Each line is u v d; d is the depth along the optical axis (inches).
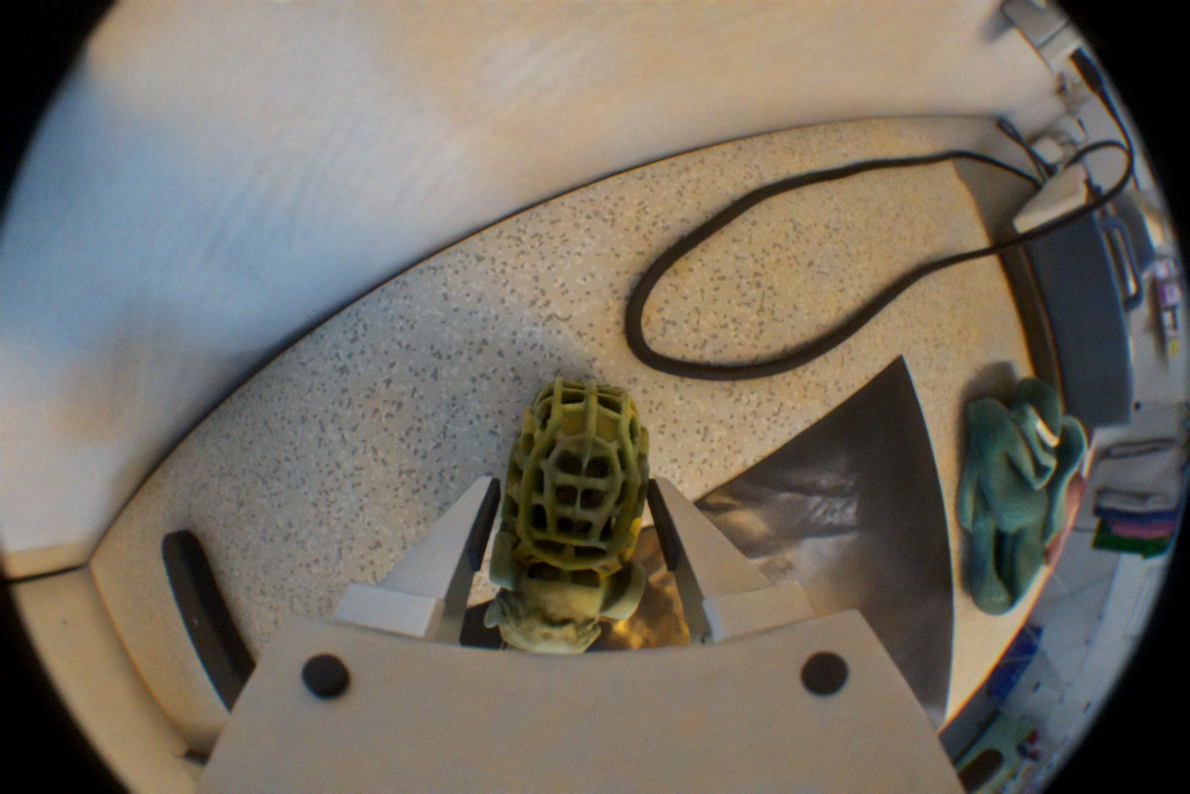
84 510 3.37
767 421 6.57
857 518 6.48
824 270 6.94
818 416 6.65
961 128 8.50
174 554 4.75
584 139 5.56
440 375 6.32
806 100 6.22
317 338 6.23
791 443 6.52
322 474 6.02
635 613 6.10
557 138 5.26
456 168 4.89
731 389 6.58
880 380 6.77
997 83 5.20
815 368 6.73
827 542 6.40
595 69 4.03
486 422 6.29
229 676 4.49
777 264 6.87
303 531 5.88
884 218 7.26
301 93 2.27
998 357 7.29
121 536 5.08
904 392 6.80
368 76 2.61
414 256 6.53
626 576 3.71
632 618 6.08
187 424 5.82
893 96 6.53
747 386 6.60
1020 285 7.00
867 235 7.14
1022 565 5.19
